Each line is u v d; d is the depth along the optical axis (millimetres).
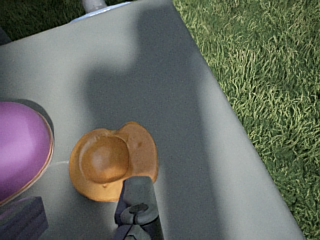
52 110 249
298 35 1119
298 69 1088
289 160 949
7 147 206
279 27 1150
